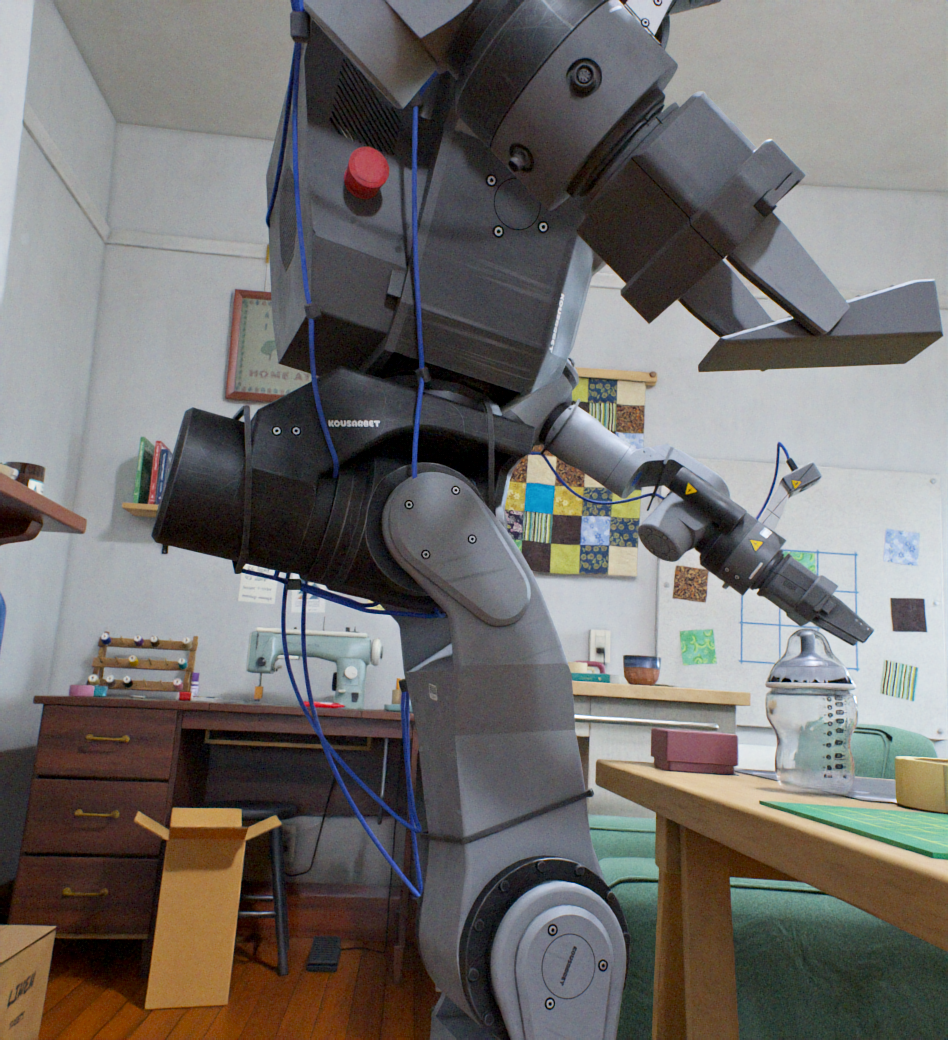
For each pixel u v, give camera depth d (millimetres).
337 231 794
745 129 3712
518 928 775
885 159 3875
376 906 3489
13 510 1950
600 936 787
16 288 3086
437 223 809
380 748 3553
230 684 3602
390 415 824
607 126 468
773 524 1271
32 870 2942
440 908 846
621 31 471
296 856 3519
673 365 3909
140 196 3885
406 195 820
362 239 801
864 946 1348
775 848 638
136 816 2783
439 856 870
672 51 3312
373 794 909
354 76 819
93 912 2933
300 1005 2732
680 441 3860
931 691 3726
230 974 2721
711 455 3858
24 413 3189
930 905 455
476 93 484
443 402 842
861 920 1356
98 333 3786
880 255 4037
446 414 841
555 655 830
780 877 1056
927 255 4049
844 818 640
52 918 2925
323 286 799
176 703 3037
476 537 811
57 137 3356
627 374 3839
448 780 839
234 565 850
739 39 3246
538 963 767
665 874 1105
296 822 3538
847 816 656
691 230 476
